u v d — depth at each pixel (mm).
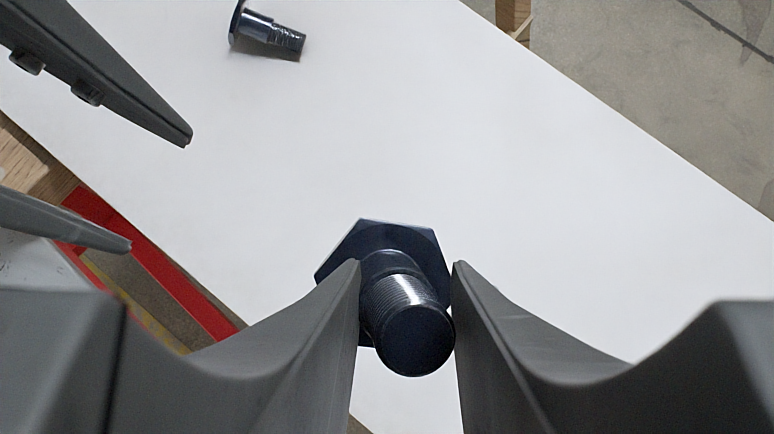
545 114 440
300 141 436
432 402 393
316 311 97
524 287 410
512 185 428
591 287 410
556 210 423
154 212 424
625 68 1258
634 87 1248
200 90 447
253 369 66
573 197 425
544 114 440
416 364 116
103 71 101
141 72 450
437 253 163
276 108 443
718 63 1260
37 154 457
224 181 430
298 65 451
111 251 112
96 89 109
